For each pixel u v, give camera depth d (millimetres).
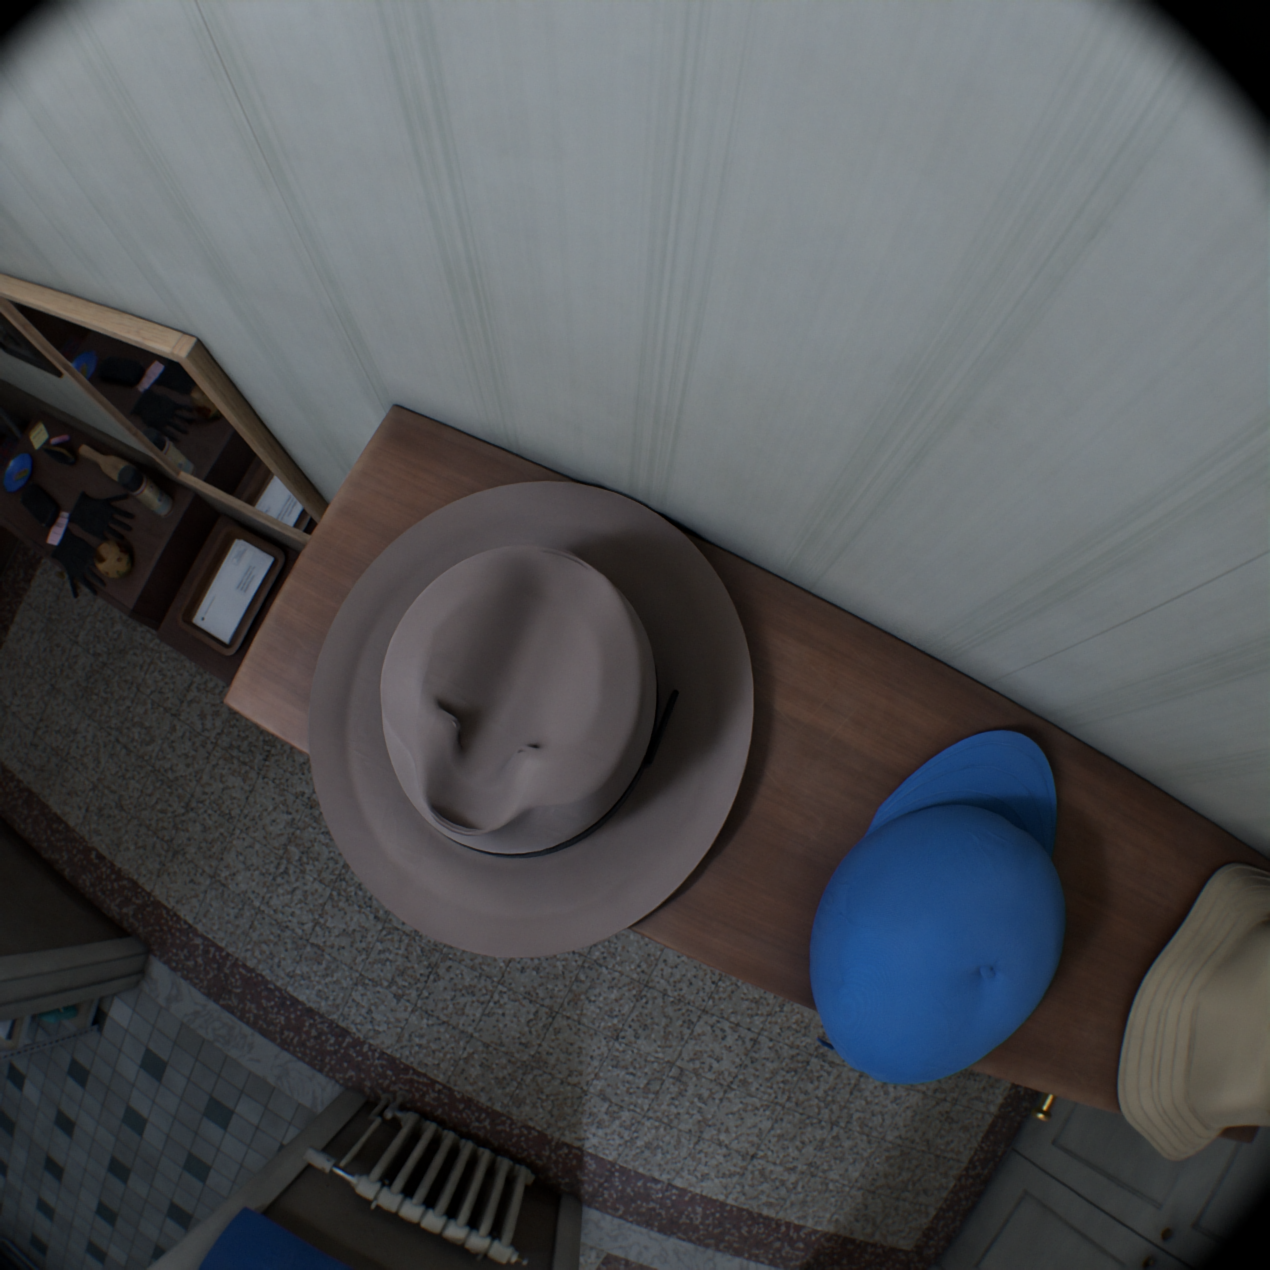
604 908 504
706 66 192
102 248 512
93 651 2465
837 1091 2150
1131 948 494
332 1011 2216
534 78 224
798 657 547
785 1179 2084
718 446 433
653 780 524
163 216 424
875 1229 2023
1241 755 394
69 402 1339
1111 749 516
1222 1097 365
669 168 247
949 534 389
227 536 1675
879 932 423
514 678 454
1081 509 303
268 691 544
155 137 328
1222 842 509
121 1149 2062
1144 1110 443
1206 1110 387
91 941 2018
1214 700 363
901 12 140
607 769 421
